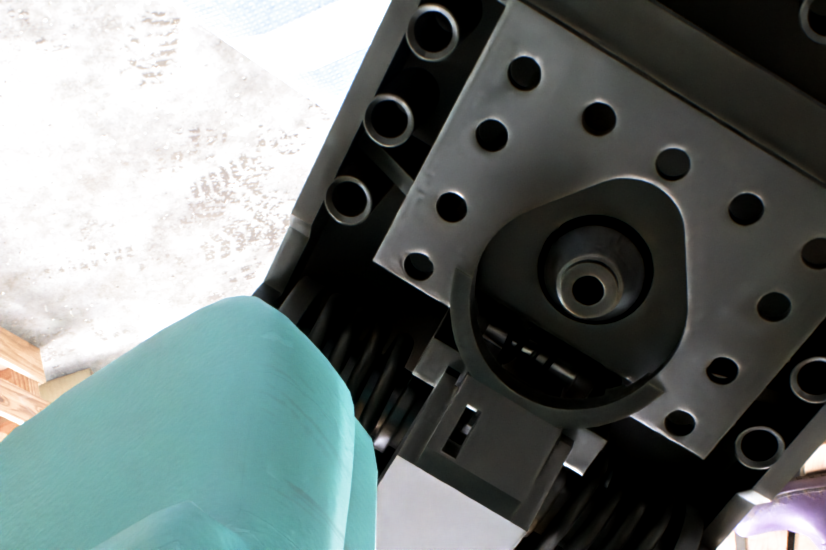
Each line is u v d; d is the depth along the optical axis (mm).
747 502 110
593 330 100
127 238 1717
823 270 89
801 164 86
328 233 114
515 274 99
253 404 63
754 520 1664
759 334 93
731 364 103
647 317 98
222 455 61
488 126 105
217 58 1455
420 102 99
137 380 73
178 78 1468
